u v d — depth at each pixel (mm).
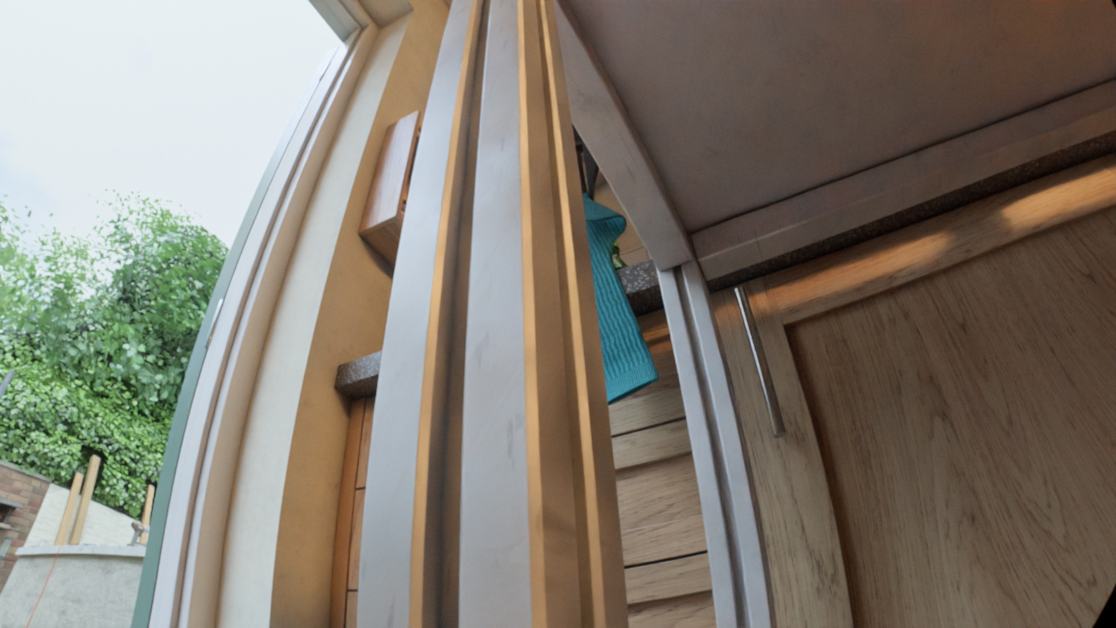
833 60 388
